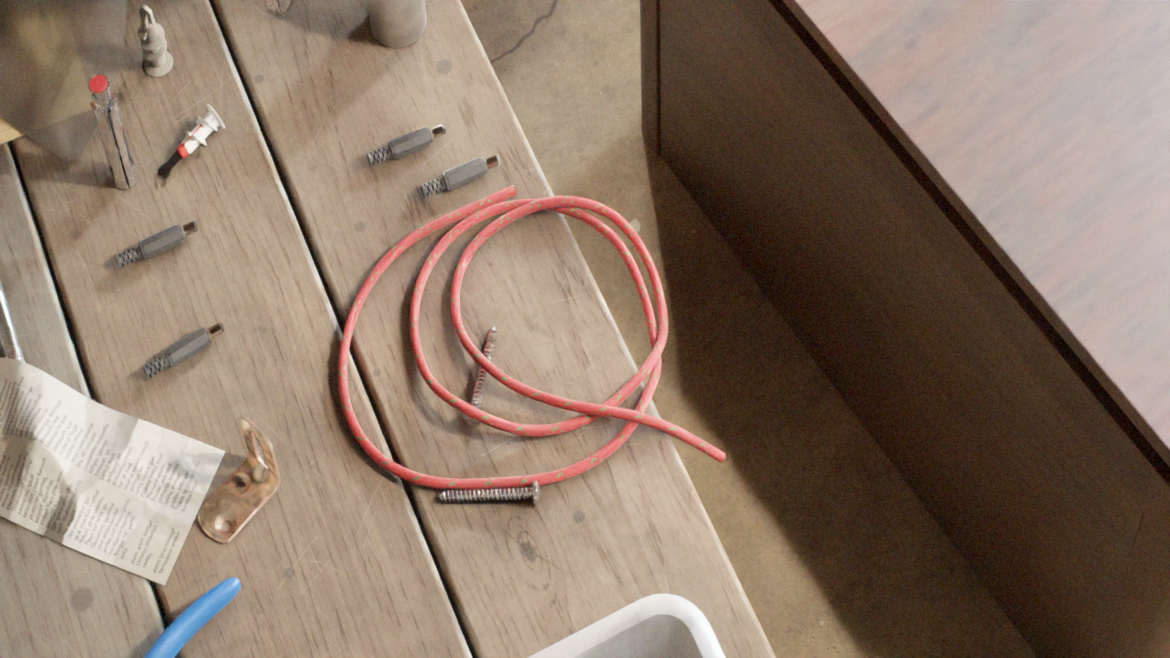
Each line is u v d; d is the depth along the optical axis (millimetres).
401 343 1141
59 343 1150
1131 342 1669
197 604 1053
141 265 1173
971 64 1813
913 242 1856
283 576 1074
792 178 2021
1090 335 1674
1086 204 1736
